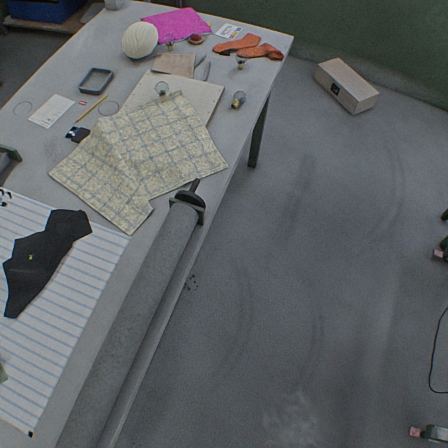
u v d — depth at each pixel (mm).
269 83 1329
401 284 1927
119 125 1153
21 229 984
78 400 722
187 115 1188
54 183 1063
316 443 1536
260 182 2177
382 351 1750
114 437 764
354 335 1782
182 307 1796
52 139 1143
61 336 857
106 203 1030
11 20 2705
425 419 1597
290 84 2622
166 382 1626
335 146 2359
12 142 1130
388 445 1538
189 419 1557
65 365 826
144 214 1021
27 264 924
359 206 2147
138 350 858
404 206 2173
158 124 1159
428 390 1664
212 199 1070
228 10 2629
